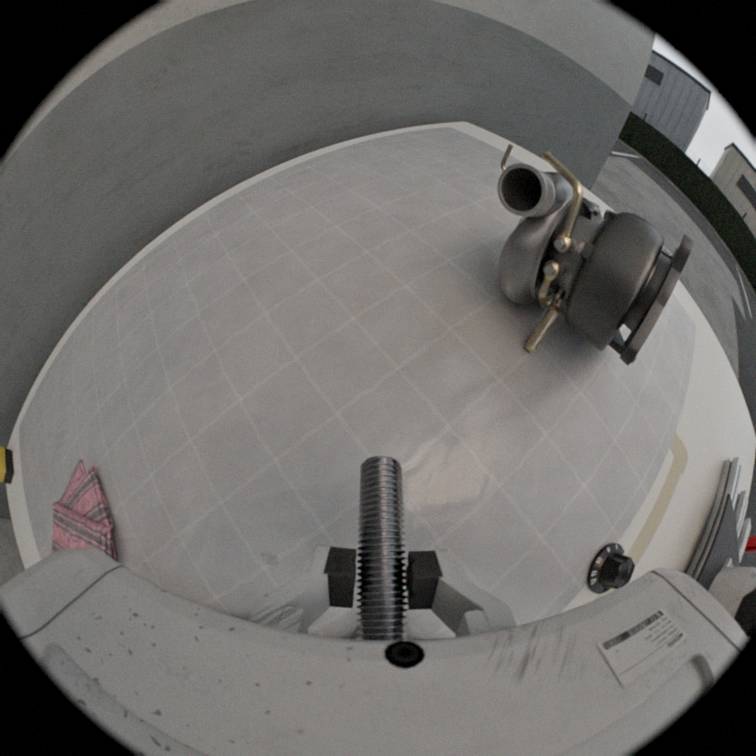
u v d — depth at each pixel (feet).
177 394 0.810
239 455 0.749
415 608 0.244
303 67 0.846
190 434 0.764
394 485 0.339
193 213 1.203
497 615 0.172
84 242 0.819
